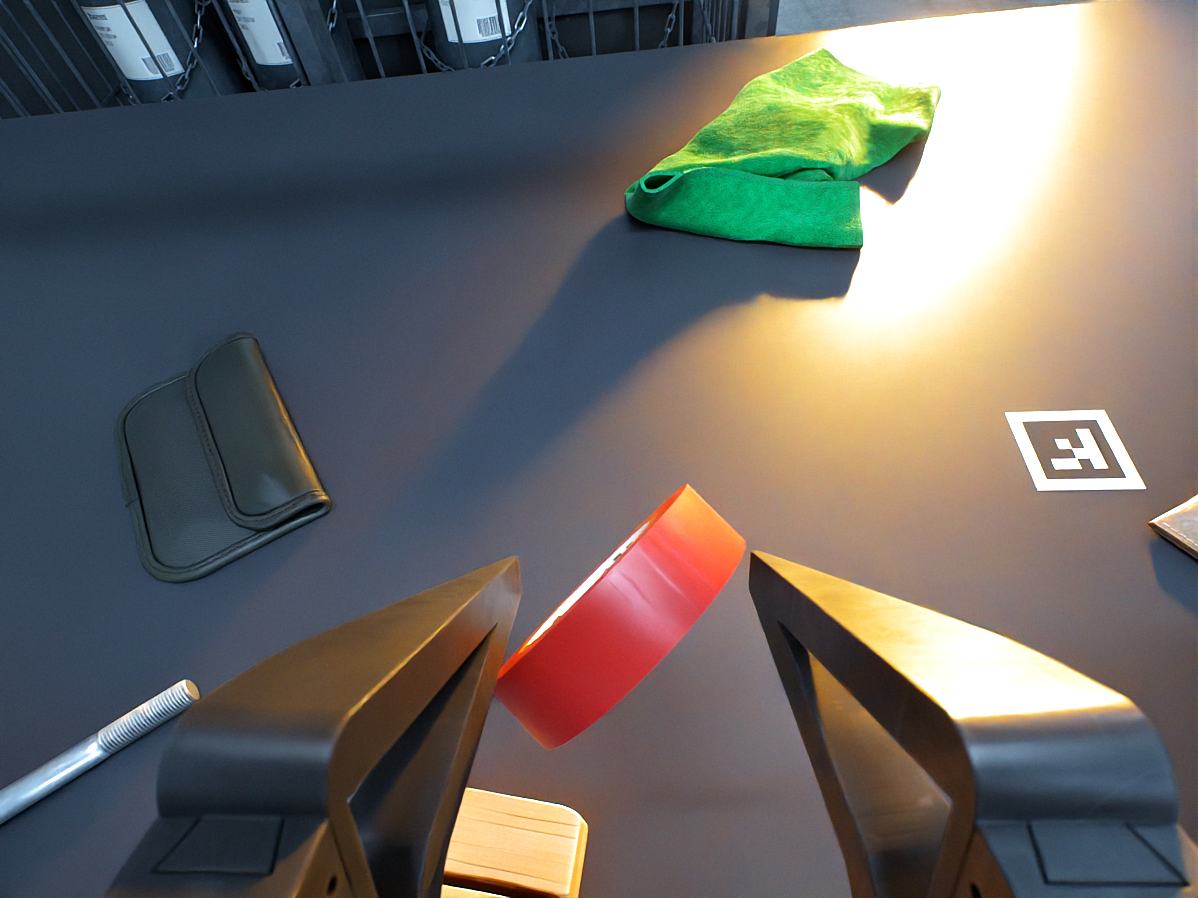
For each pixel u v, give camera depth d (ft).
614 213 1.426
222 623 0.942
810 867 0.706
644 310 1.239
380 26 4.405
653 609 0.392
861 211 1.349
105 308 1.402
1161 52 1.596
